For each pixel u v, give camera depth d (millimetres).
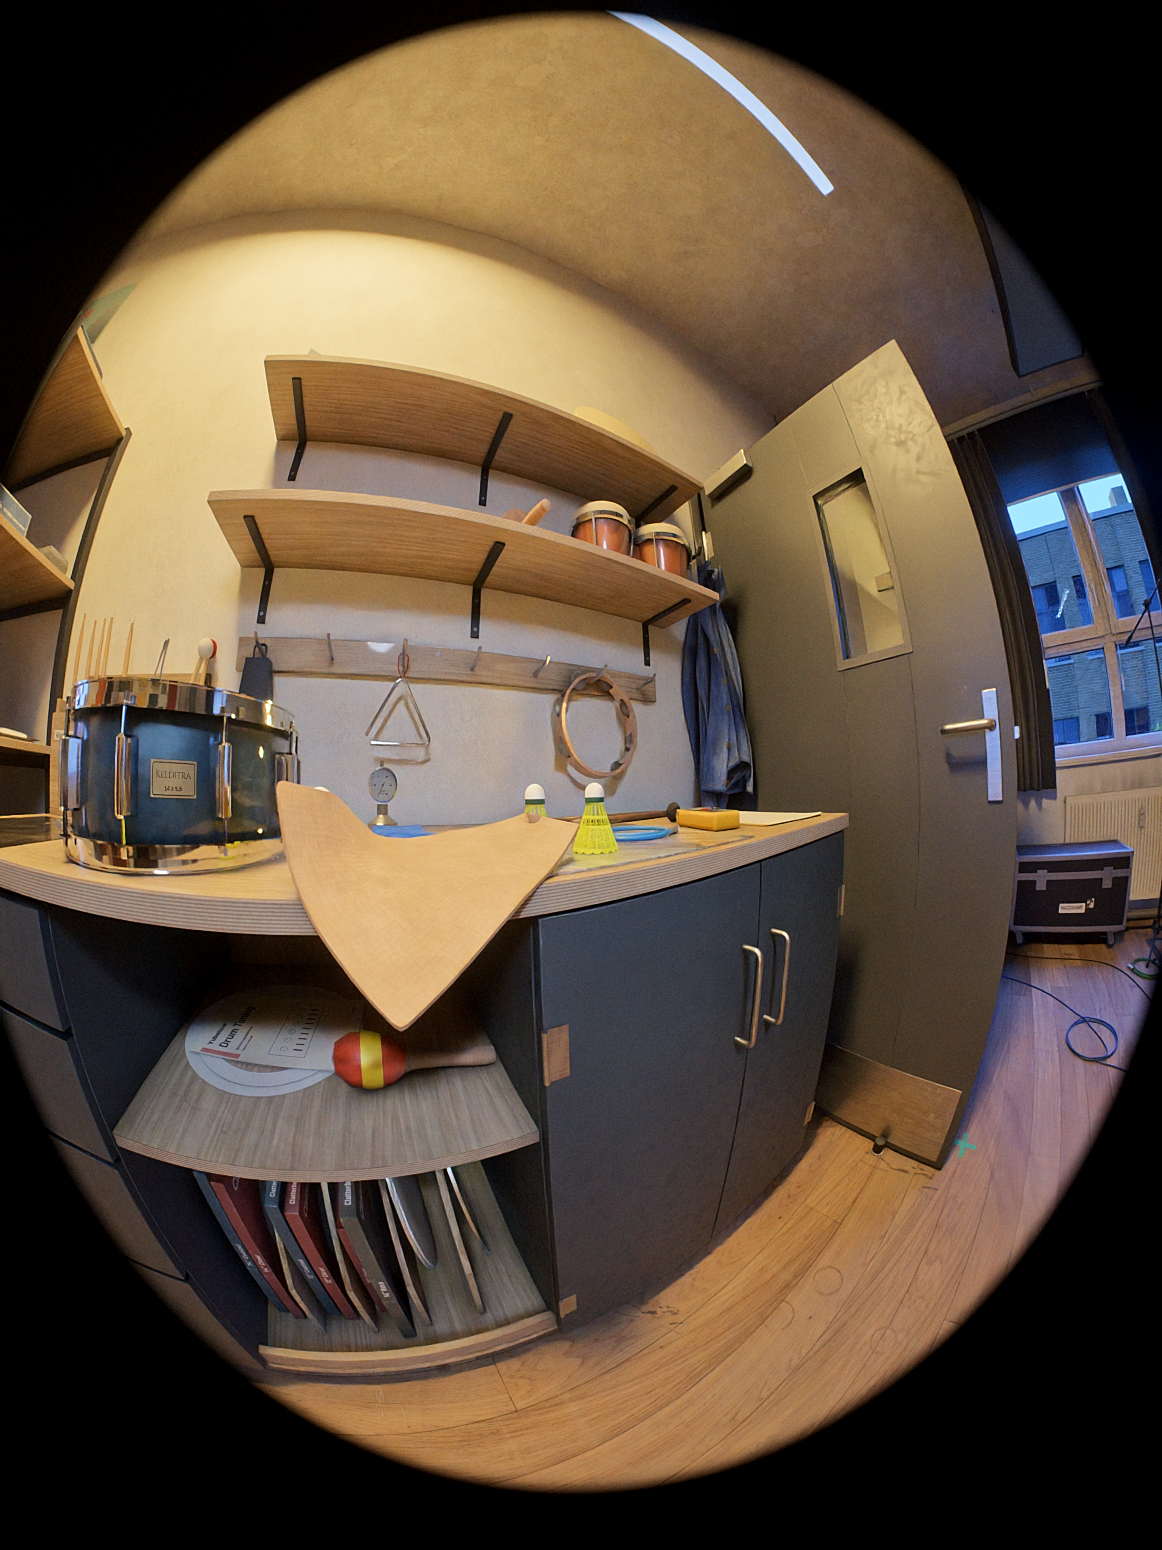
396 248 828
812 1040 639
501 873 353
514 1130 353
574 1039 363
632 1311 371
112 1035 153
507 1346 263
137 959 252
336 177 487
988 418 1097
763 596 1192
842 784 925
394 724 857
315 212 596
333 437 758
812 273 1008
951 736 614
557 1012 356
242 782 319
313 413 658
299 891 224
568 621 1113
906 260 616
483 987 559
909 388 547
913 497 636
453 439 876
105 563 414
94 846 156
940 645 631
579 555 855
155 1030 249
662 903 430
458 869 353
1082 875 661
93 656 413
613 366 1323
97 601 409
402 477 881
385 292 824
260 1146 219
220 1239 166
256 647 673
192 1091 229
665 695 1281
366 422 747
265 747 362
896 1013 670
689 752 1321
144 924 287
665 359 1528
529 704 1035
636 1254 382
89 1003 129
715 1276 418
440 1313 304
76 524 317
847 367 1508
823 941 651
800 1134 643
